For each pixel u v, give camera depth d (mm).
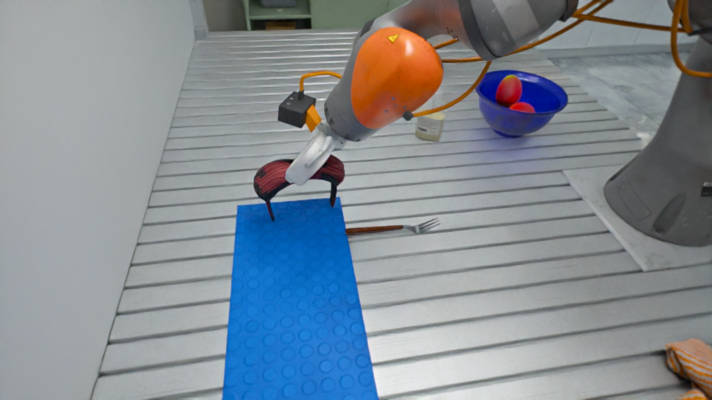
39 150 532
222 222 867
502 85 1141
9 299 454
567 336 717
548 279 791
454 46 1611
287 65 1429
